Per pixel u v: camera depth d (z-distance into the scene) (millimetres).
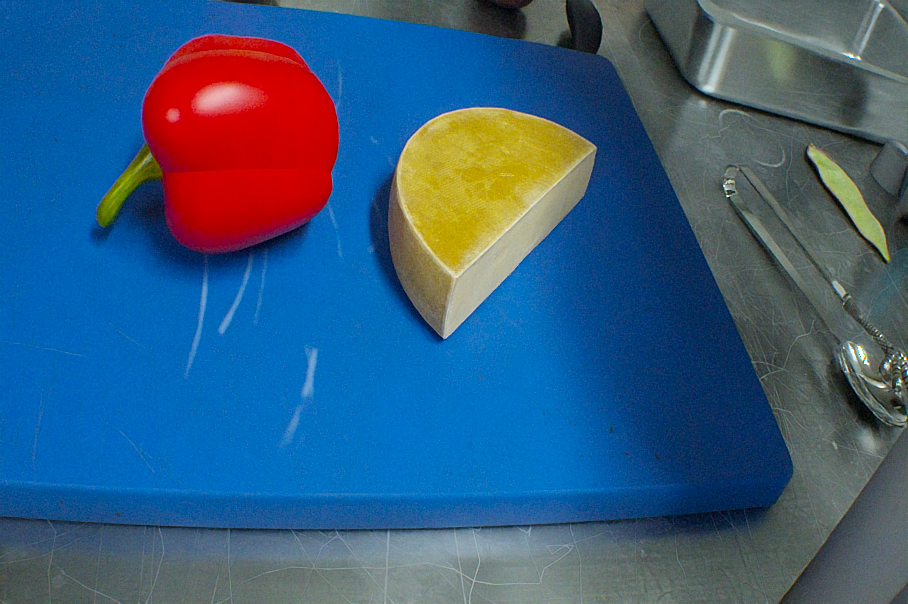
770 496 340
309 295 333
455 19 560
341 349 319
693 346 374
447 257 321
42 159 343
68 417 265
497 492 295
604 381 345
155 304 308
